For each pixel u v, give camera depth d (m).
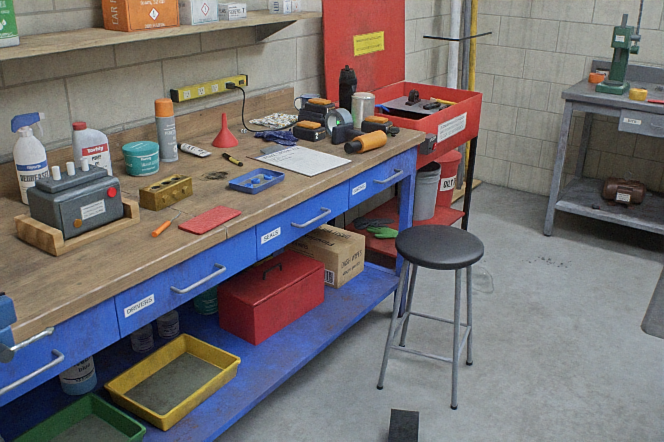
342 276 2.708
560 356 2.634
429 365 2.569
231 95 2.589
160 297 1.535
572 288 3.178
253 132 2.512
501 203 4.249
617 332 2.806
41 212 1.513
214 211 1.726
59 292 1.326
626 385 2.454
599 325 2.859
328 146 2.348
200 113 2.426
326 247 2.677
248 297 2.271
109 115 2.109
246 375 2.145
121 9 1.834
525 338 2.758
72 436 1.844
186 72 2.351
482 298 3.075
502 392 2.413
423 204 3.425
